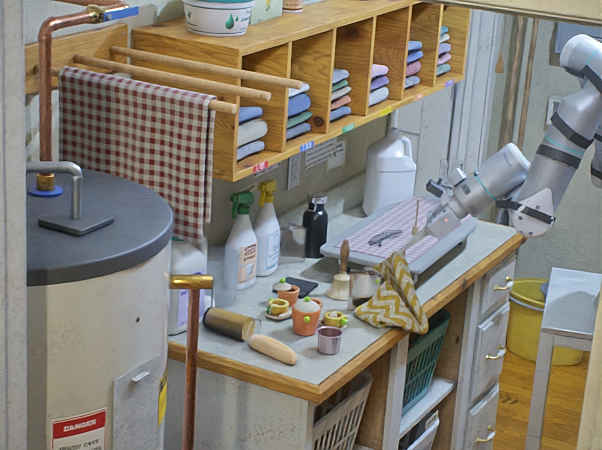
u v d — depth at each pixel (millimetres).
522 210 3243
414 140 5418
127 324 2212
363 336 3366
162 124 2634
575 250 5562
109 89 2669
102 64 2834
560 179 3228
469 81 5254
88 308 2134
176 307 3267
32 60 2752
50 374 2137
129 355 2238
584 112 3169
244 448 3235
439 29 3930
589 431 1399
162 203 2388
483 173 3356
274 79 2791
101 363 2184
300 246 3809
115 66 2819
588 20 1284
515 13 1356
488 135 5345
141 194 2418
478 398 4269
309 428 3146
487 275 4033
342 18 3356
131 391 2264
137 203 2368
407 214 4023
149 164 2671
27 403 2140
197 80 2731
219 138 3029
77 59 2862
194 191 2634
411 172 4172
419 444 3971
